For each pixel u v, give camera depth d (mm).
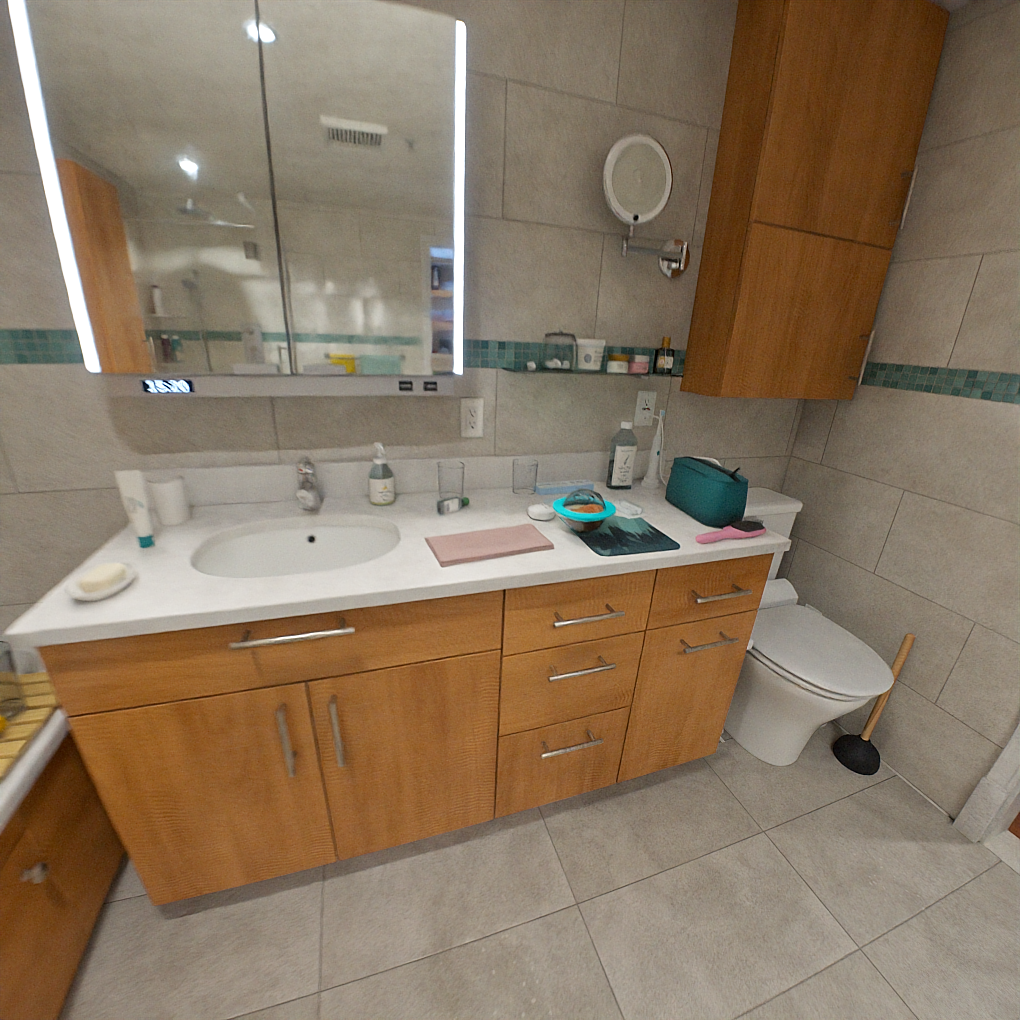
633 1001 903
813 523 1689
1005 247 1092
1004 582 1154
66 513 1076
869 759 1430
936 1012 875
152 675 754
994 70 1061
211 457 1136
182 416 1084
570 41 1049
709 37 1137
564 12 1024
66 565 1115
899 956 973
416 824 1087
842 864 1171
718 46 1151
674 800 1345
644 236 1277
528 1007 890
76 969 885
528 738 1097
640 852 1197
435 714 978
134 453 1079
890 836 1243
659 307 1369
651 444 1539
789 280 1258
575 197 1183
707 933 1022
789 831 1258
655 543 1042
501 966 954
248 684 816
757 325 1278
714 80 1180
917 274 1291
